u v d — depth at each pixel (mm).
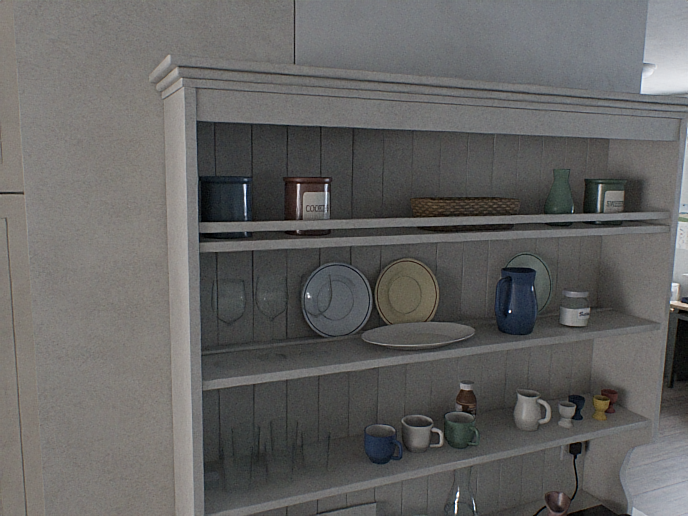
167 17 1340
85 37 1281
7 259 1297
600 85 1859
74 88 1286
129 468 1448
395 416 1711
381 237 1345
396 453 1561
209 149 1399
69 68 1277
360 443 1614
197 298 1193
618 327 1697
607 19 1833
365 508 1688
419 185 1636
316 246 1286
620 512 1917
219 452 1522
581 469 2043
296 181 1312
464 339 1557
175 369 1389
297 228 1265
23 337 1332
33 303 1313
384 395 1686
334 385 1619
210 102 1154
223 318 1470
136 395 1430
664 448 4117
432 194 1656
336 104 1256
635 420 1788
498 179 1737
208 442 1499
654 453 4042
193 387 1216
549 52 1765
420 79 1288
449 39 1627
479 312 1777
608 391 1868
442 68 1631
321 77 1221
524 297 1582
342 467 1484
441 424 1741
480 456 1552
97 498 1428
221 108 1164
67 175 1304
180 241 1241
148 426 1452
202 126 1385
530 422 1690
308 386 1588
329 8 1482
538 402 1689
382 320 1649
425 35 1597
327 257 1557
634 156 1806
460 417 1642
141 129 1351
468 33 1648
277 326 1529
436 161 1646
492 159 1719
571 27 1784
